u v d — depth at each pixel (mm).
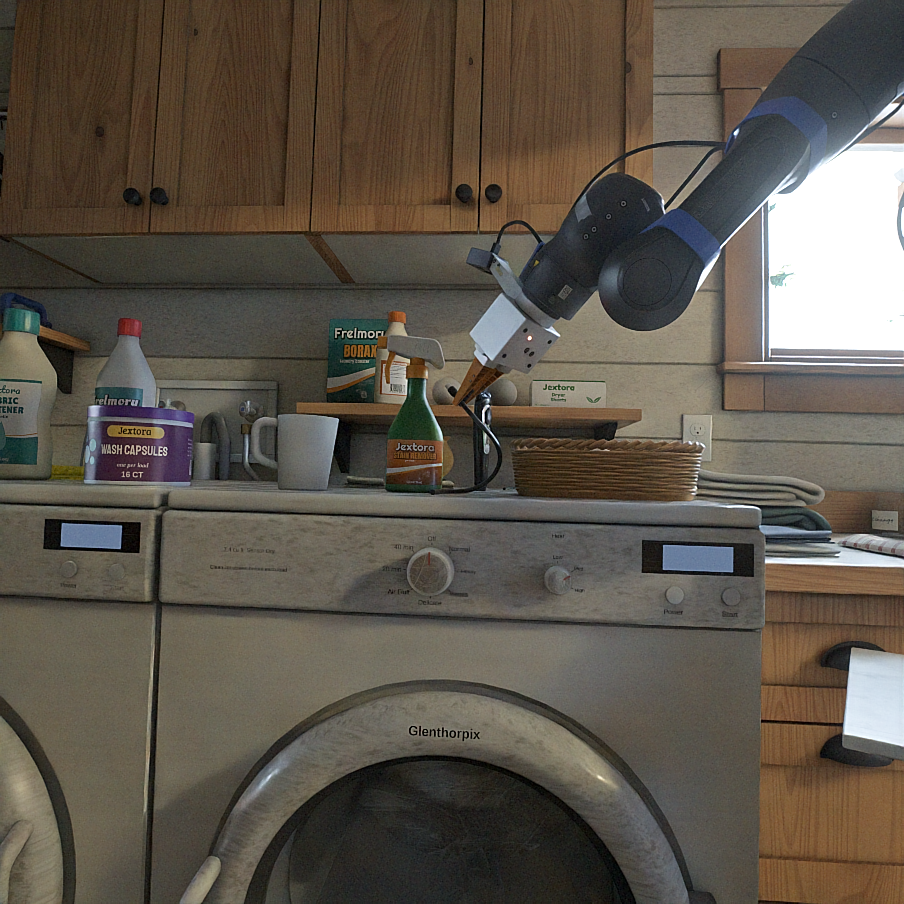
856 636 886
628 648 669
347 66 1257
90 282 1615
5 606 722
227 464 1498
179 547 698
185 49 1277
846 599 883
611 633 671
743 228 1482
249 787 662
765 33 1523
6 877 617
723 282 1487
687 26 1538
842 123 606
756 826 649
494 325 781
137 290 1605
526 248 1292
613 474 801
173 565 698
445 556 661
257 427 818
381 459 1535
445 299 1545
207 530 697
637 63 1207
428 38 1248
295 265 1437
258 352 1572
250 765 691
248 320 1579
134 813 697
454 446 1523
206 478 1506
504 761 626
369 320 1445
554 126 1220
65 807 713
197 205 1264
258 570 690
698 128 1523
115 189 1279
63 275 1622
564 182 1212
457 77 1231
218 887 637
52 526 710
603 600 662
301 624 696
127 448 790
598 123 1214
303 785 636
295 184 1243
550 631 676
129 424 792
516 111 1227
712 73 1528
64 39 1307
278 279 1545
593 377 1507
